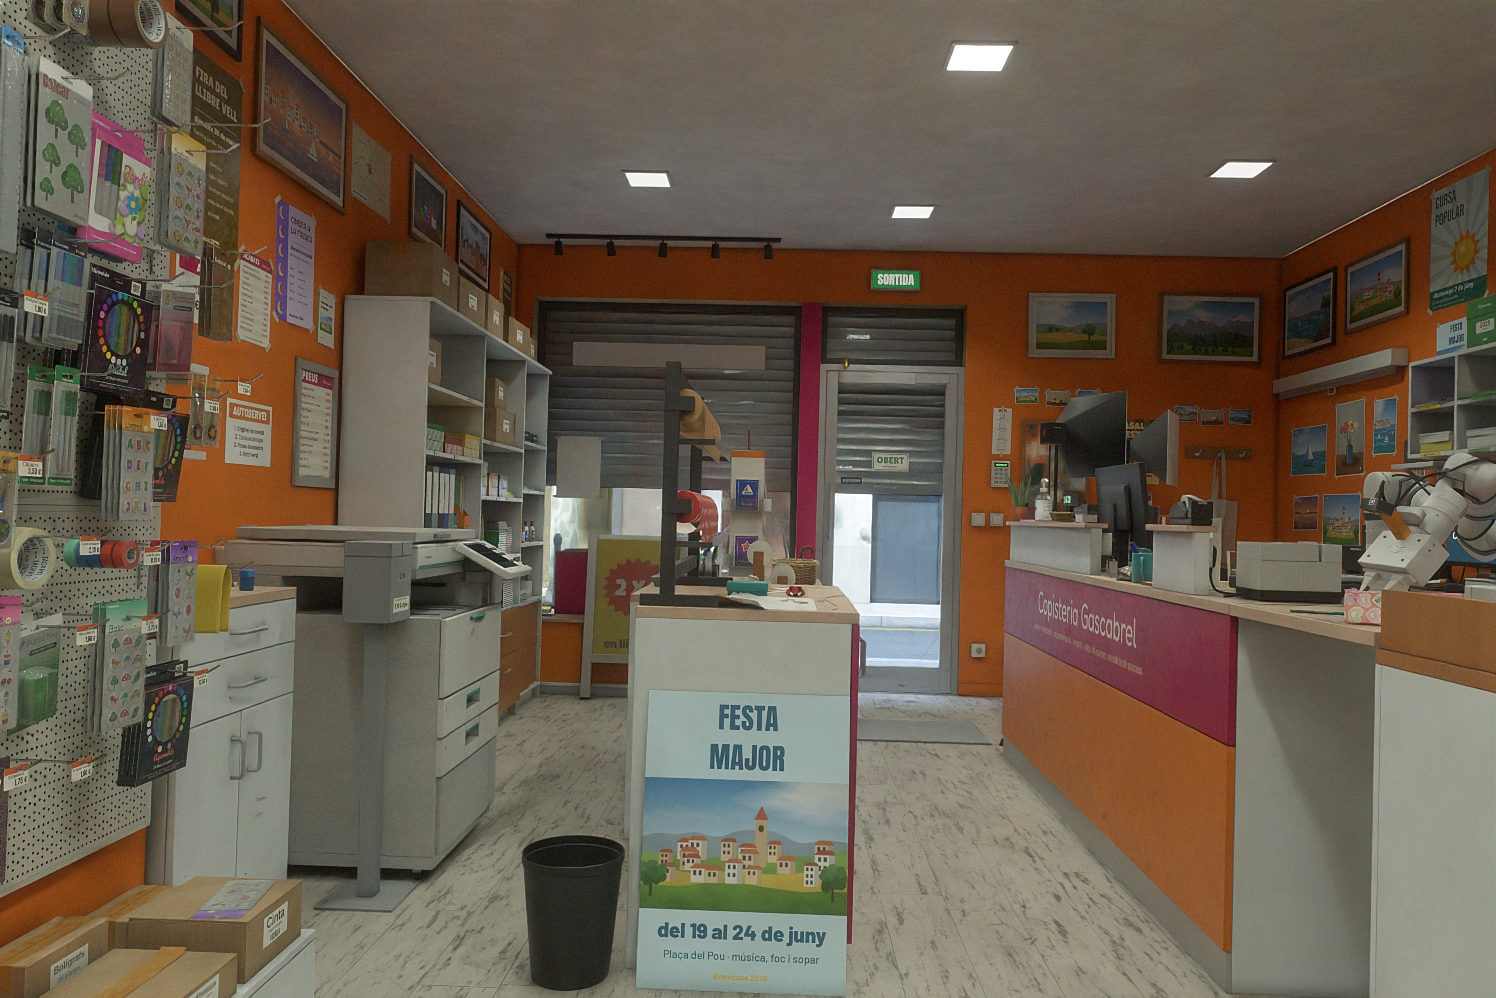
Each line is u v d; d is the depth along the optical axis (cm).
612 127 478.1
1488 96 418.9
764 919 250.0
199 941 202.1
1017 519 499.2
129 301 194.2
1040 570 440.4
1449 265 503.8
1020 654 474.3
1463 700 167.3
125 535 217.4
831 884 250.8
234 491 342.0
